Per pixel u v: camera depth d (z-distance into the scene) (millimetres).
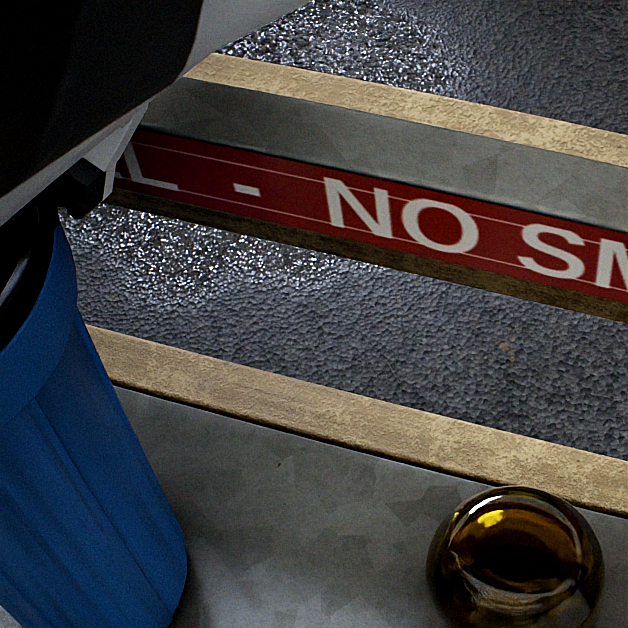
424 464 766
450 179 384
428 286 1599
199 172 407
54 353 375
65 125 99
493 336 1561
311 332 1556
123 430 478
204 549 596
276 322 1563
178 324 1556
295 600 584
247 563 593
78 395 418
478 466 765
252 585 587
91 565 476
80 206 371
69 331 383
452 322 1571
